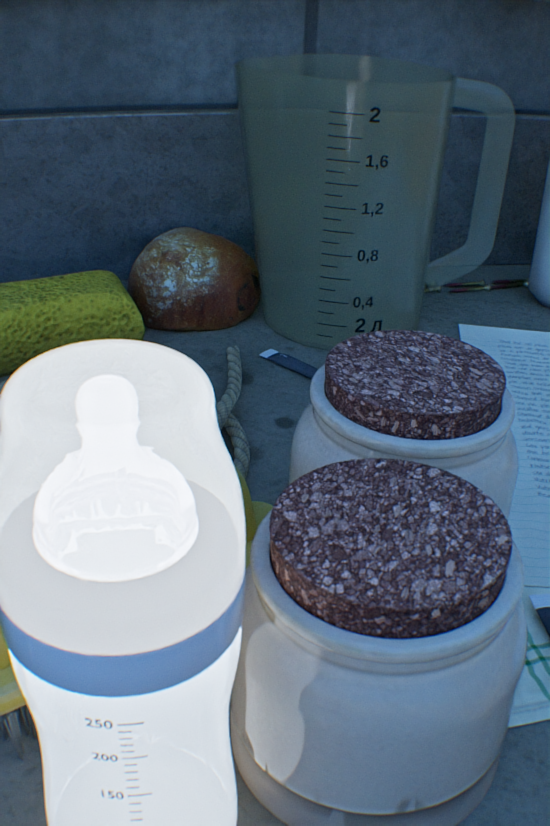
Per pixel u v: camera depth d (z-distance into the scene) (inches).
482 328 25.81
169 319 24.37
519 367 23.72
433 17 27.29
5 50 24.88
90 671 7.88
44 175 25.79
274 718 10.35
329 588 9.61
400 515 10.86
